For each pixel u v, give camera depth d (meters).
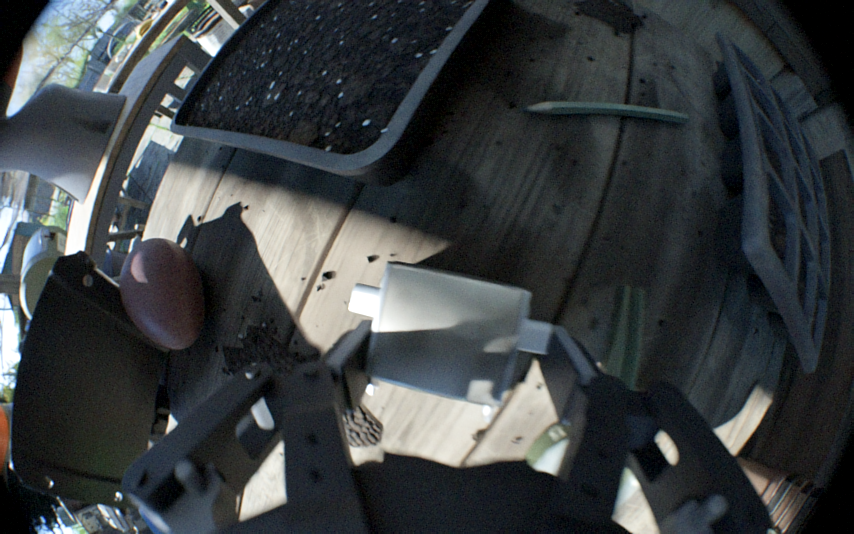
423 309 0.086
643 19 0.094
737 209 0.066
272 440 0.063
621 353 0.096
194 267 0.124
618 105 0.096
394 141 0.070
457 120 0.119
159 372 0.129
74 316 0.063
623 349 0.095
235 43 0.100
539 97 0.112
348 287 0.122
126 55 0.601
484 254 0.114
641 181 0.100
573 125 0.108
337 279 0.123
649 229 0.099
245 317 0.134
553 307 0.108
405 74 0.080
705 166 0.091
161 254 0.100
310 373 0.067
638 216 0.101
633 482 0.071
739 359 0.080
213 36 0.835
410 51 0.080
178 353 0.147
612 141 0.104
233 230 0.137
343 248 0.125
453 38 0.068
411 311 0.087
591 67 0.106
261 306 0.131
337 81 0.085
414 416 0.116
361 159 0.071
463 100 0.119
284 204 0.132
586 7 0.102
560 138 0.110
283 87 0.090
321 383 0.065
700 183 0.092
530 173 0.112
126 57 0.584
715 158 0.088
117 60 0.524
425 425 0.115
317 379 0.067
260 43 0.097
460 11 0.077
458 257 0.116
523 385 0.109
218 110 0.097
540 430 0.104
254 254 0.134
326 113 0.085
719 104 0.083
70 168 0.131
